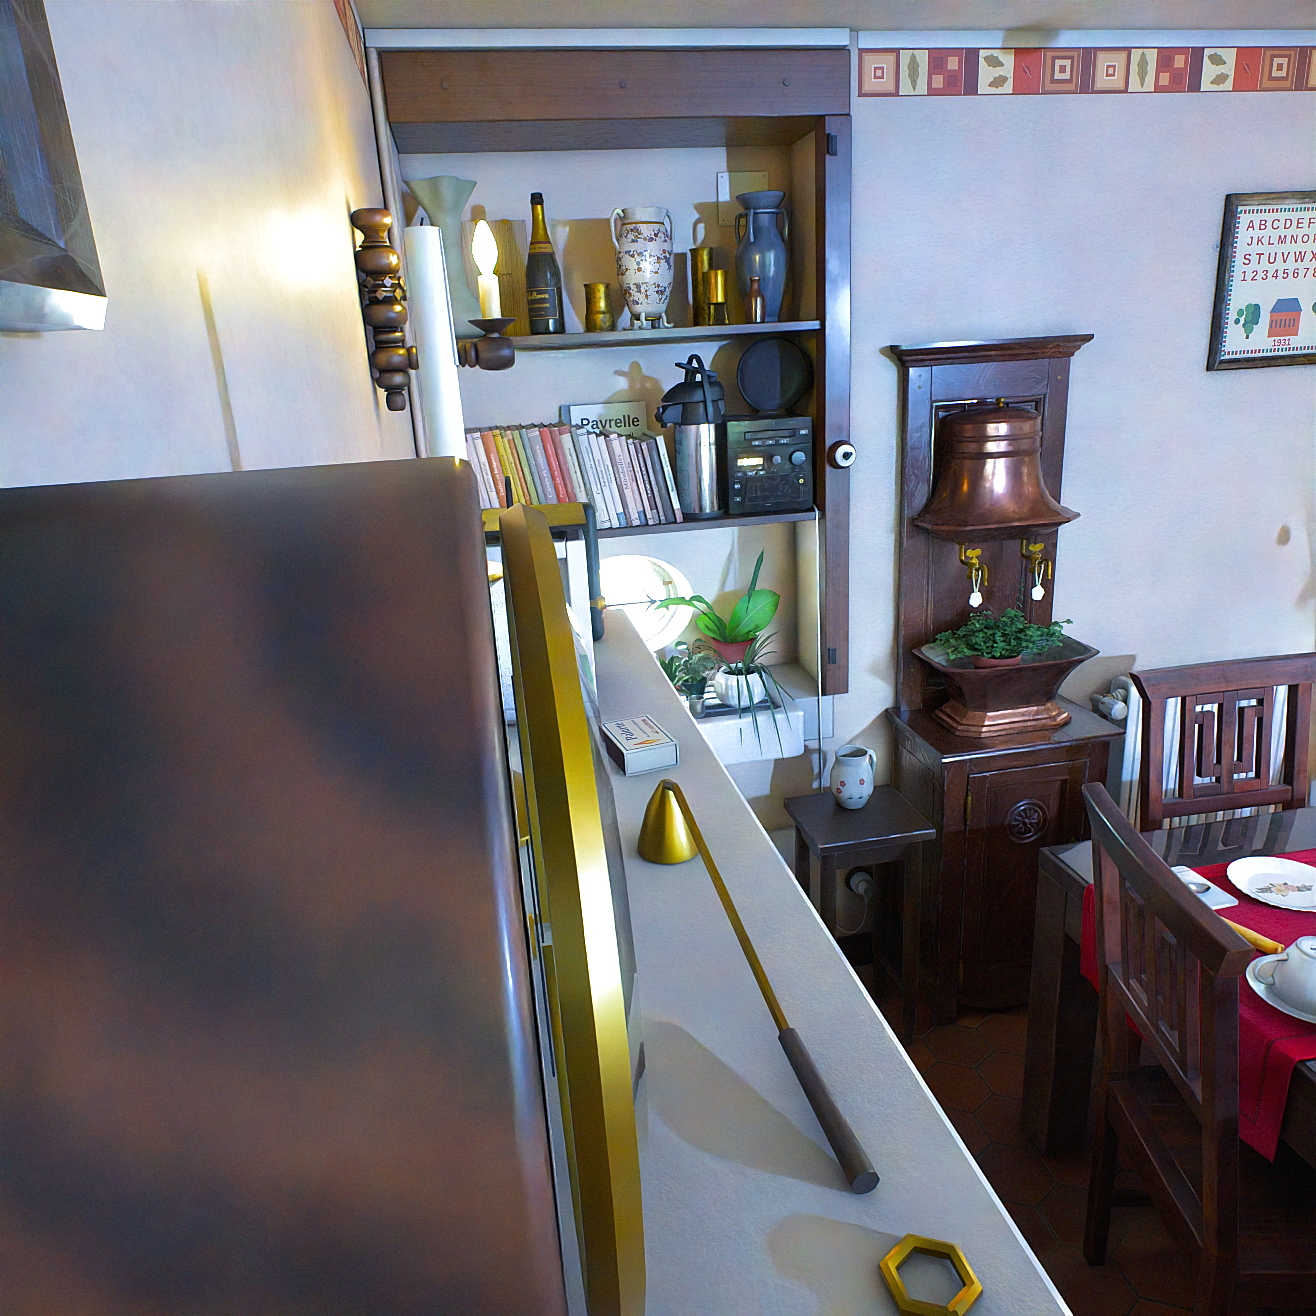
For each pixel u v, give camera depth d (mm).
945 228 2362
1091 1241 1938
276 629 131
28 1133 108
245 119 721
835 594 2566
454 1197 116
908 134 2283
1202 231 2488
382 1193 115
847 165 2258
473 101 2083
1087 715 2581
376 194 1923
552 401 2615
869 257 2348
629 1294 142
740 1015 388
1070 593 2721
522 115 2108
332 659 130
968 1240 286
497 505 2367
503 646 697
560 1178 315
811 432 2477
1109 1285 1920
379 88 2037
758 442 2459
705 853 442
